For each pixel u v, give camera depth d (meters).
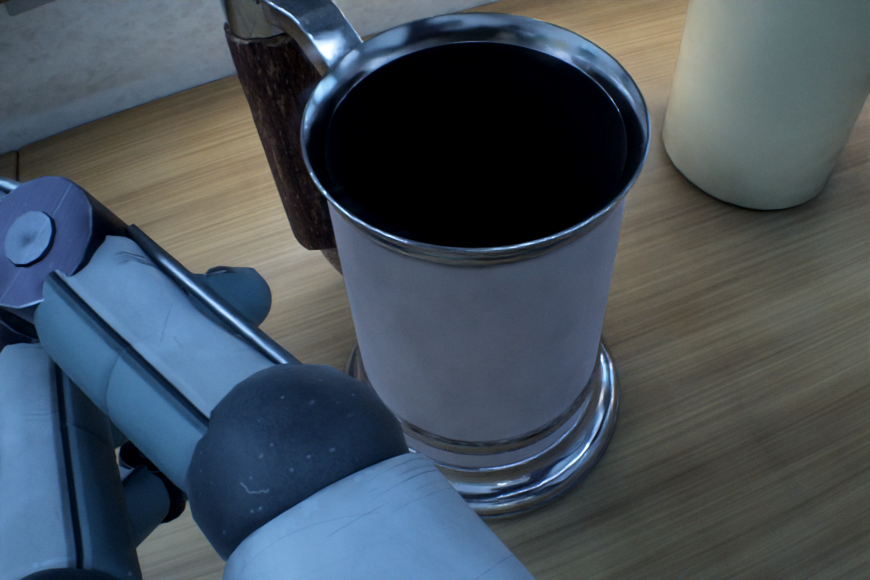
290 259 0.331
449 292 0.169
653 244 0.324
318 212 0.275
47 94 0.372
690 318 0.301
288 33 0.204
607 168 0.201
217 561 0.256
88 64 0.369
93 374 0.075
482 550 0.063
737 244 0.321
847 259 0.313
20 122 0.378
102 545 0.069
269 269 0.328
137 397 0.072
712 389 0.283
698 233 0.326
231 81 0.404
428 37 0.198
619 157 0.188
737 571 0.242
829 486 0.256
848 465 0.260
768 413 0.275
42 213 0.081
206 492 0.066
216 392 0.072
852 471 0.259
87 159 0.377
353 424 0.068
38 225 0.081
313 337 0.307
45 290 0.078
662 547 0.250
